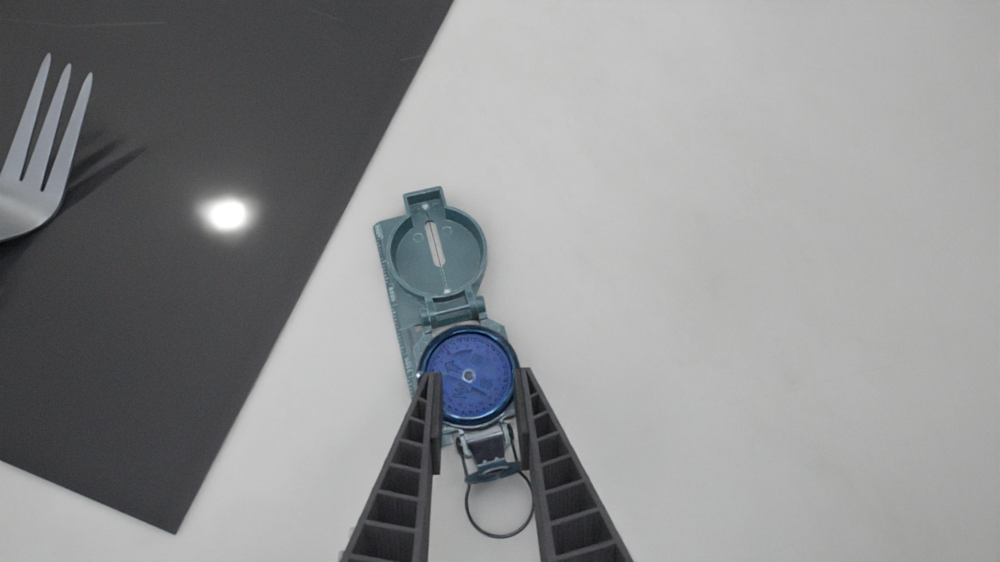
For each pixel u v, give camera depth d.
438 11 0.283
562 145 0.264
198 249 0.241
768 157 0.265
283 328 0.234
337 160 0.256
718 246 0.251
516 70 0.275
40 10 0.276
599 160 0.262
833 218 0.257
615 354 0.235
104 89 0.264
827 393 0.232
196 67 0.269
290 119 0.262
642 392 0.230
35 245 0.240
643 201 0.256
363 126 0.262
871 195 0.261
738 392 0.232
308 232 0.245
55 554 0.206
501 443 0.215
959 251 0.253
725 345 0.237
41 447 0.216
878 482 0.223
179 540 0.209
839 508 0.219
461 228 0.248
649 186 0.259
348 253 0.245
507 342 0.227
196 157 0.254
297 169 0.254
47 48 0.269
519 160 0.261
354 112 0.264
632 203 0.256
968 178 0.265
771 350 0.237
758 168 0.263
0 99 0.260
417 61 0.273
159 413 0.221
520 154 0.262
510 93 0.271
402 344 0.232
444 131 0.264
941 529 0.218
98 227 0.243
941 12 0.294
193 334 0.230
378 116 0.264
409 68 0.272
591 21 0.286
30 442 0.216
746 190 0.259
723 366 0.235
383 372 0.230
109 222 0.244
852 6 0.293
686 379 0.233
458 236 0.247
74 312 0.232
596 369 0.233
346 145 0.258
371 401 0.226
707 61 0.280
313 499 0.215
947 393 0.234
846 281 0.248
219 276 0.238
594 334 0.237
